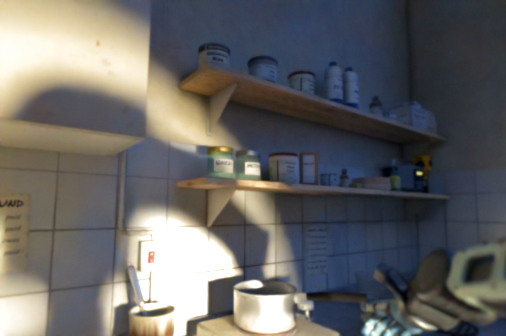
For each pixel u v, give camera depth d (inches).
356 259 60.48
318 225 54.93
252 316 31.89
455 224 68.51
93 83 23.98
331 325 43.02
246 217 45.98
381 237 66.02
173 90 40.70
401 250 70.26
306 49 56.56
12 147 30.34
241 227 45.33
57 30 22.82
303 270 51.89
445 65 72.28
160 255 36.65
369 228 63.74
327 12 60.98
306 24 57.07
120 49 25.37
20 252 30.02
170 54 40.83
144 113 26.14
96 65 24.21
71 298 32.28
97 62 24.27
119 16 25.53
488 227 63.67
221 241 43.21
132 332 30.10
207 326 34.59
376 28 71.13
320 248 54.65
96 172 34.56
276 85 40.67
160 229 38.31
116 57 25.14
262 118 49.22
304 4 57.17
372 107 60.87
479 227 64.91
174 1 41.75
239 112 46.68
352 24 65.66
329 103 46.75
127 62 25.63
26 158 30.93
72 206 32.95
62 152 32.79
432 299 16.25
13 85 21.03
